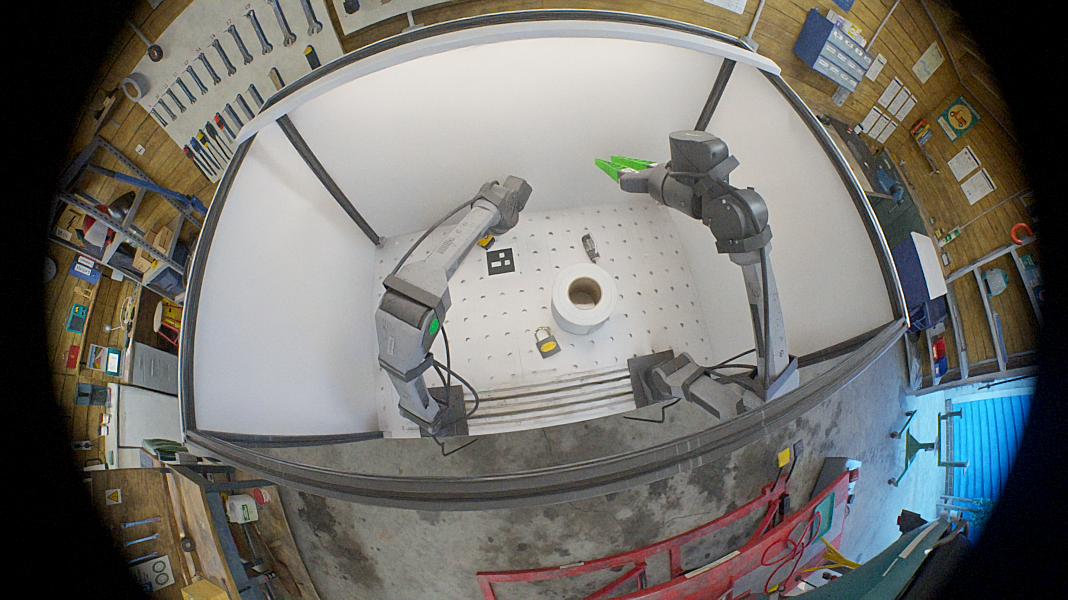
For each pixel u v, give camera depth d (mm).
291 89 328
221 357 250
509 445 1395
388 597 978
